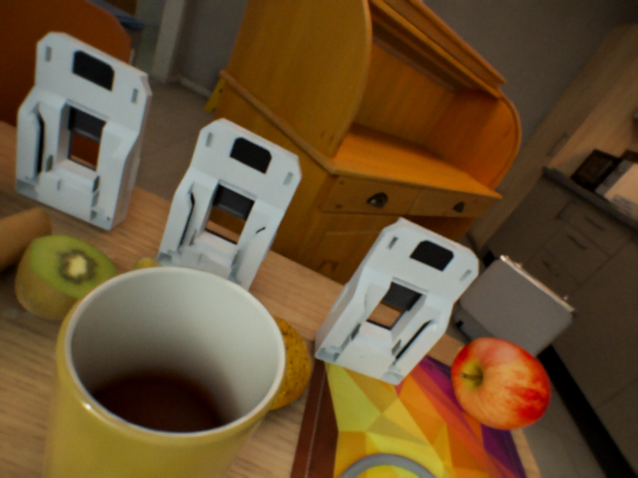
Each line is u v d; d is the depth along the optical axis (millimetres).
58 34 250
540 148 3021
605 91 2571
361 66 671
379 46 1134
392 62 1198
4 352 193
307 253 860
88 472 116
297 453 219
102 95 264
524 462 302
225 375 193
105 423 102
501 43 2994
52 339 210
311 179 783
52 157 284
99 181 292
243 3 3103
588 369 1742
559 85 3077
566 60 2989
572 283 2068
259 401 152
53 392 118
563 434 1640
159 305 173
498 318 1769
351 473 216
